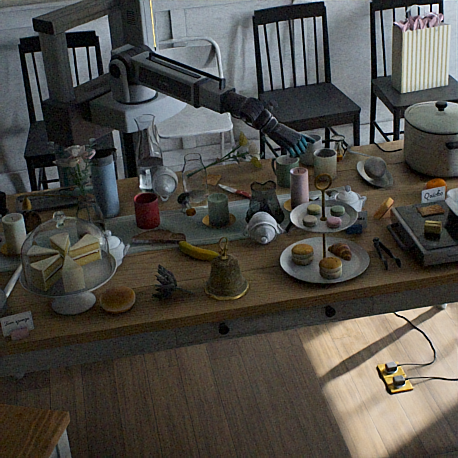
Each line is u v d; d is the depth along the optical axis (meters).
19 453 2.029
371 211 3.175
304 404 3.490
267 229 2.983
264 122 3.215
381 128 5.354
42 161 4.511
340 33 5.055
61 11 3.510
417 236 2.887
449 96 4.775
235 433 3.377
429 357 3.684
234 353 3.787
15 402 3.607
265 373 3.663
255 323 2.824
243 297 2.773
